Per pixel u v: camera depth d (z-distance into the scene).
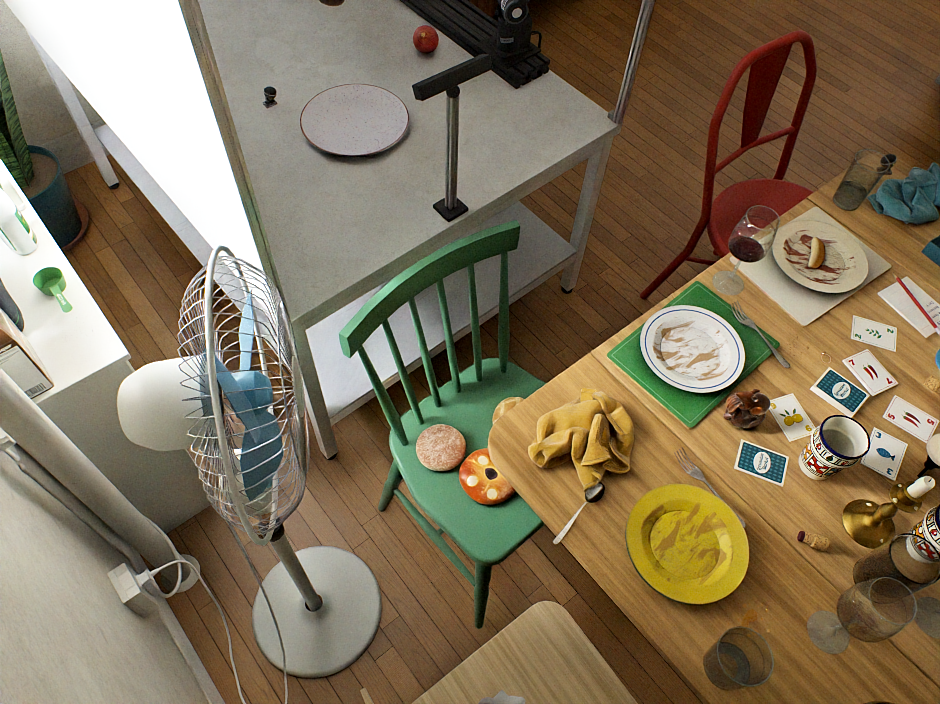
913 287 1.555
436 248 1.710
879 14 3.438
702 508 1.248
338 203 1.692
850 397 1.390
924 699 1.117
